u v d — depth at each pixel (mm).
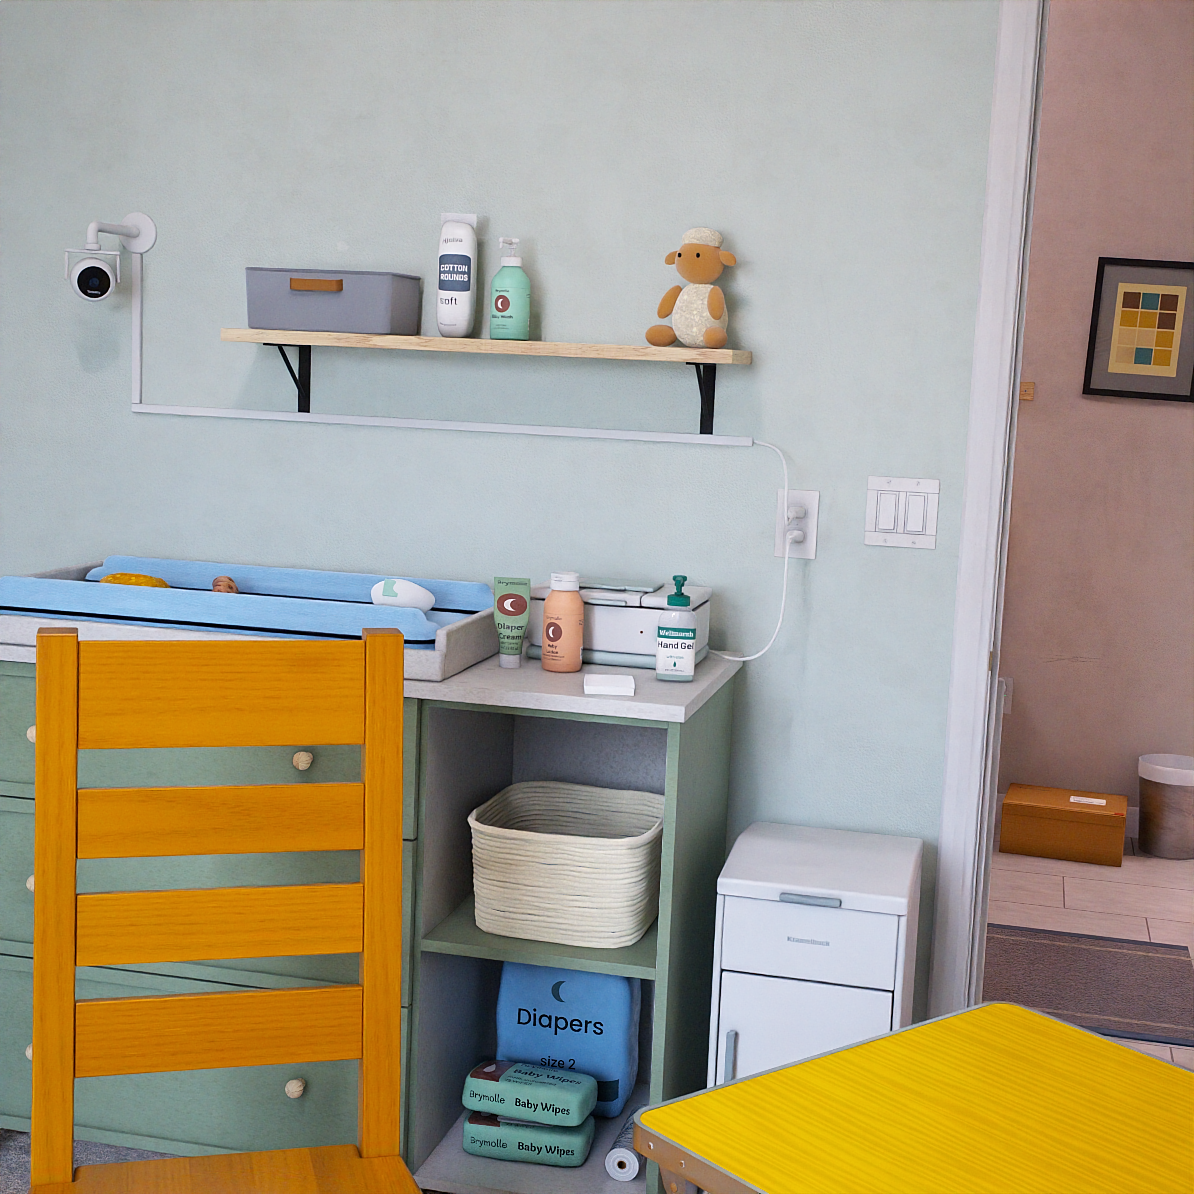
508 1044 2959
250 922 2045
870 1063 1794
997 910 4614
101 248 3185
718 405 2953
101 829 2002
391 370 3083
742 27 2868
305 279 2904
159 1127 2808
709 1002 2978
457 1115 2927
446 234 2920
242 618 2687
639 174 2937
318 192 3075
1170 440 5254
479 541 3082
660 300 2954
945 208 2827
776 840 2774
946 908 2948
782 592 2965
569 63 2943
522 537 3063
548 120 2963
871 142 2842
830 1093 1717
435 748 2672
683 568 3001
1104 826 5070
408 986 2668
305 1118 2744
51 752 1982
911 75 2815
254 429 3158
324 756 2662
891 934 2579
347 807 2074
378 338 2881
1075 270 5259
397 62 3013
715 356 2753
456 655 2651
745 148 2891
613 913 2657
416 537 3109
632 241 2954
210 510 3197
